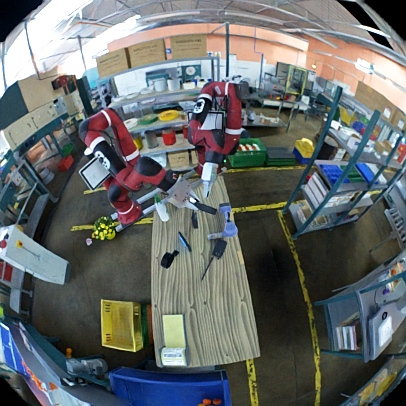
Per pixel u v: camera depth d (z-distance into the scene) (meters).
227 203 1.141
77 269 1.732
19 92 1.116
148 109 4.884
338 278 1.510
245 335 0.702
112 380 0.509
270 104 4.387
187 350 0.618
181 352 0.581
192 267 0.960
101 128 0.633
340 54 3.237
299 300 1.453
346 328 0.827
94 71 4.800
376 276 0.757
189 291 0.874
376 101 0.463
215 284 0.893
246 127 3.644
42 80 1.712
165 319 0.744
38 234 2.056
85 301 1.484
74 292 1.533
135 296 1.581
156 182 0.638
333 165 1.315
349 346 0.681
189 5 4.276
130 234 2.055
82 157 3.399
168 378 0.611
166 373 0.691
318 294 1.450
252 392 0.864
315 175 1.416
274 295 1.531
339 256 1.682
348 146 0.895
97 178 0.775
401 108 1.626
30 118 1.751
